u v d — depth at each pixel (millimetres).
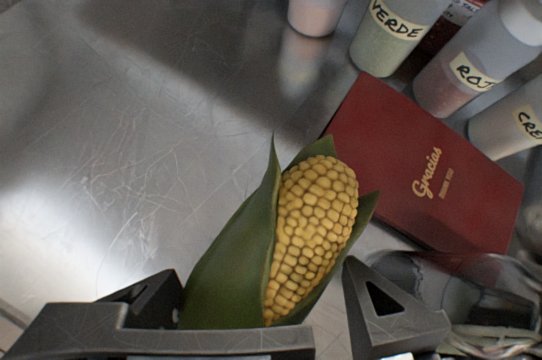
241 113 278
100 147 254
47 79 262
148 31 288
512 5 164
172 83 277
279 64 295
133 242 239
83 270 227
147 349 64
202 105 275
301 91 291
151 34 288
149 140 262
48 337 65
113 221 241
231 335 69
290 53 300
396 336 89
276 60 296
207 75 283
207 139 268
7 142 242
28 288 216
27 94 256
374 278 114
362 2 332
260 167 268
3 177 234
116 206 244
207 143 268
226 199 258
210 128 271
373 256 262
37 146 245
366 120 267
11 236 224
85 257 230
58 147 248
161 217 248
